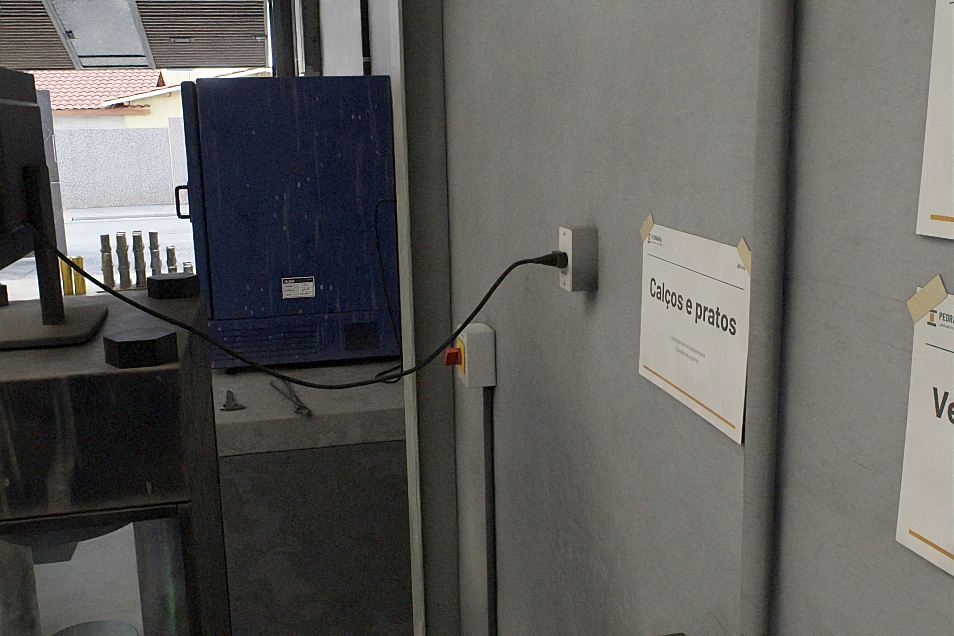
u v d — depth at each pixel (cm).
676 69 115.7
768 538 98.1
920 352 75.3
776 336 93.9
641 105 127.0
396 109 258.6
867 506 83.7
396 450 297.0
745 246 101.6
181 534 125.2
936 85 71.4
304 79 322.1
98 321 143.9
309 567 298.1
